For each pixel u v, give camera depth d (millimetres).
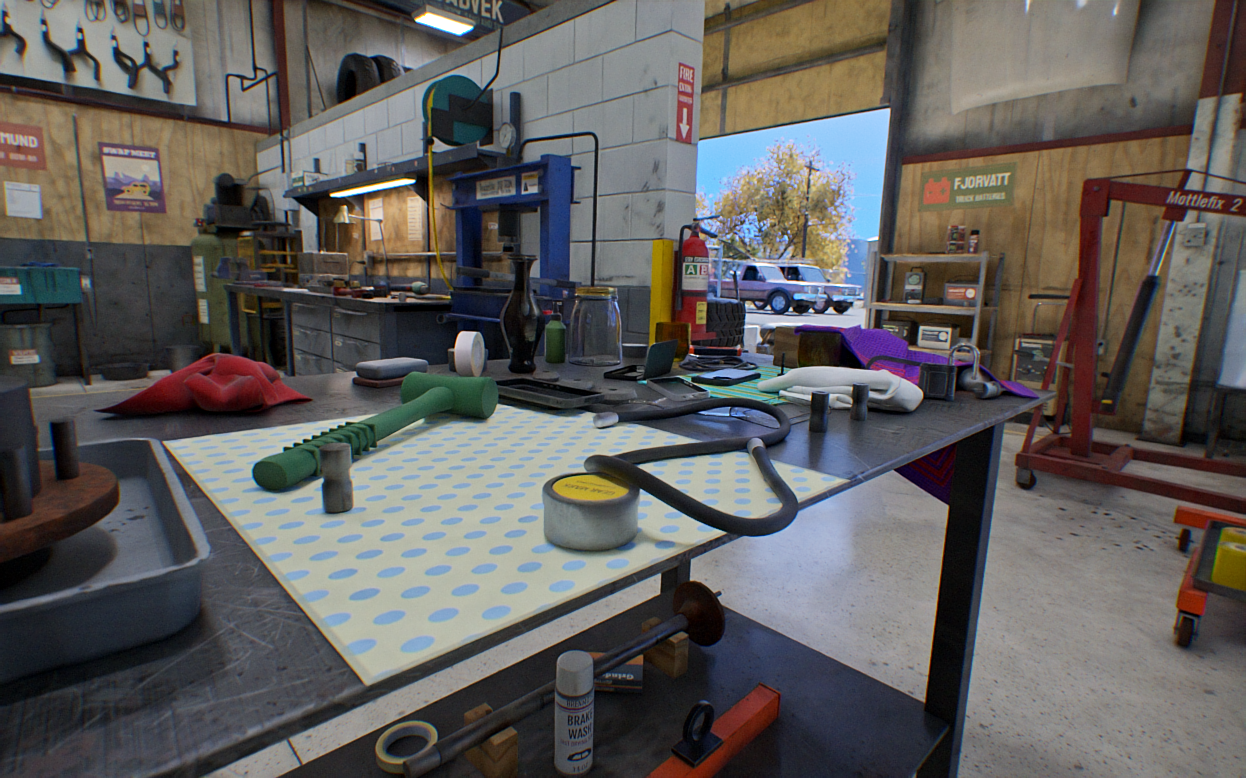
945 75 5496
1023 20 4728
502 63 3295
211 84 6320
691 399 966
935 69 5546
